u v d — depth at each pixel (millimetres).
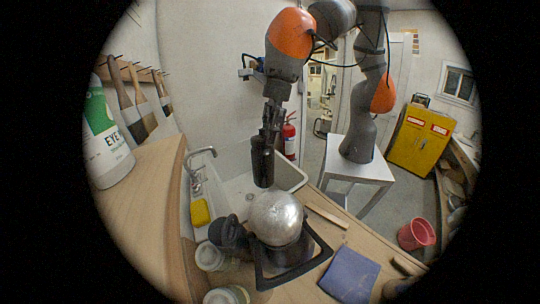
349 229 290
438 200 727
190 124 642
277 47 216
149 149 104
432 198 797
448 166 765
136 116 141
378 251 197
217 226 158
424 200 832
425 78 1001
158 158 89
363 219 918
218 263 142
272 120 285
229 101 760
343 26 228
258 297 133
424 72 981
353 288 123
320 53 4239
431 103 1033
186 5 324
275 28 199
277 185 848
